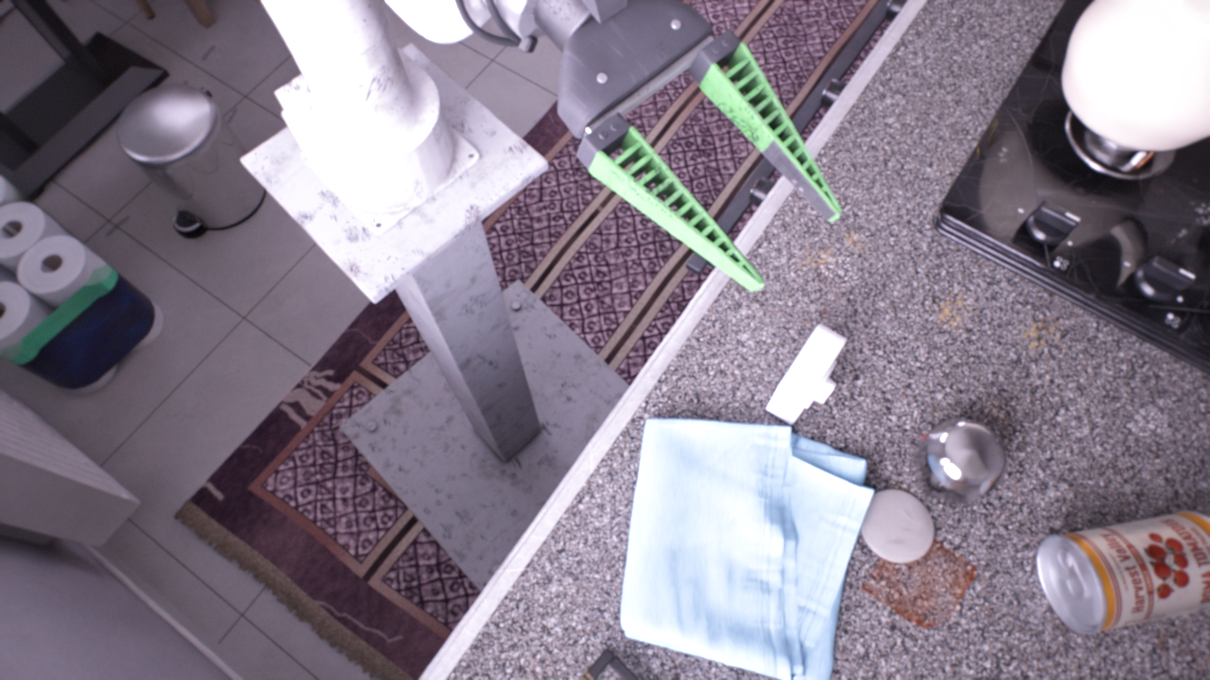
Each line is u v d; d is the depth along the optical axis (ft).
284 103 2.311
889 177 2.557
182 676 3.967
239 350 5.551
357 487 5.125
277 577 4.913
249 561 4.940
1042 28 2.810
